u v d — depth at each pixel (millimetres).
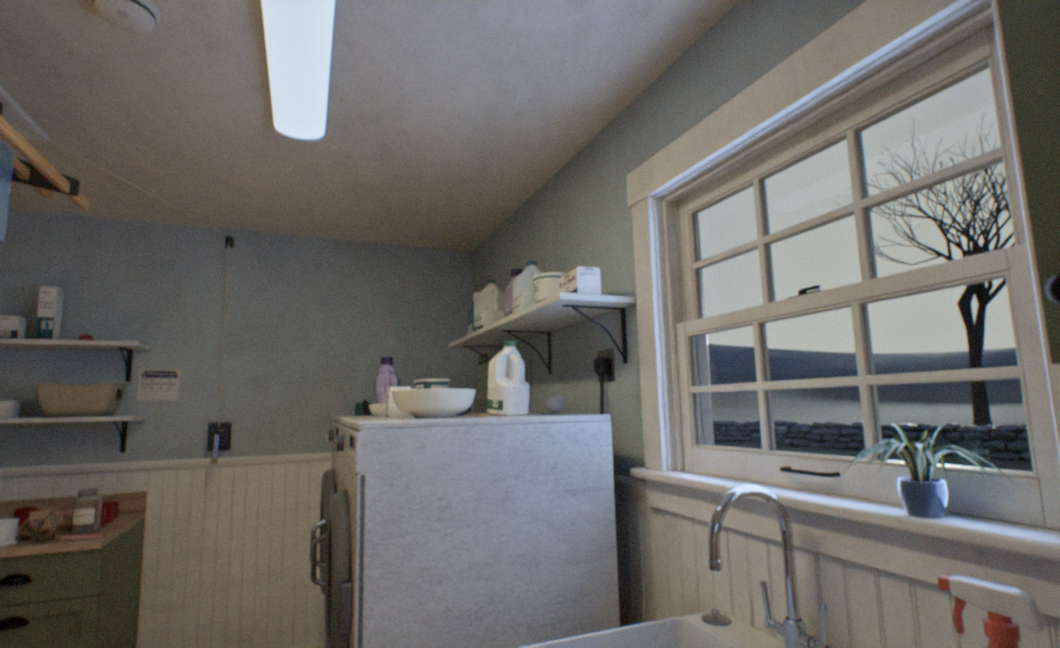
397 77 1666
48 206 2639
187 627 2710
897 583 970
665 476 1514
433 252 3446
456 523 1439
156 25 1422
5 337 2483
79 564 2099
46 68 1589
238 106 1807
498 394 1799
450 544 1426
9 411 2434
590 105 1845
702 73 1499
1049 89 528
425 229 3089
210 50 1524
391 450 1403
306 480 3000
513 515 1500
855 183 1162
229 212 2765
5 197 1570
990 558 827
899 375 1025
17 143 1423
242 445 2907
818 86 1127
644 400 1675
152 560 2694
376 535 1362
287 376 3034
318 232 3103
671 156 1579
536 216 2564
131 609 2523
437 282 3430
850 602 1054
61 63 1568
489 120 1927
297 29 1359
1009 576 805
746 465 1366
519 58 1588
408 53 1555
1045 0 533
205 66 1594
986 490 887
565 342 2237
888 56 1019
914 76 1053
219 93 1731
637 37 1508
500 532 1480
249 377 2963
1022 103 548
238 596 2809
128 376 2746
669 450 1591
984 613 846
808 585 1138
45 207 2651
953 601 886
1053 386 763
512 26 1453
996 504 874
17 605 2017
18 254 2657
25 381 2602
